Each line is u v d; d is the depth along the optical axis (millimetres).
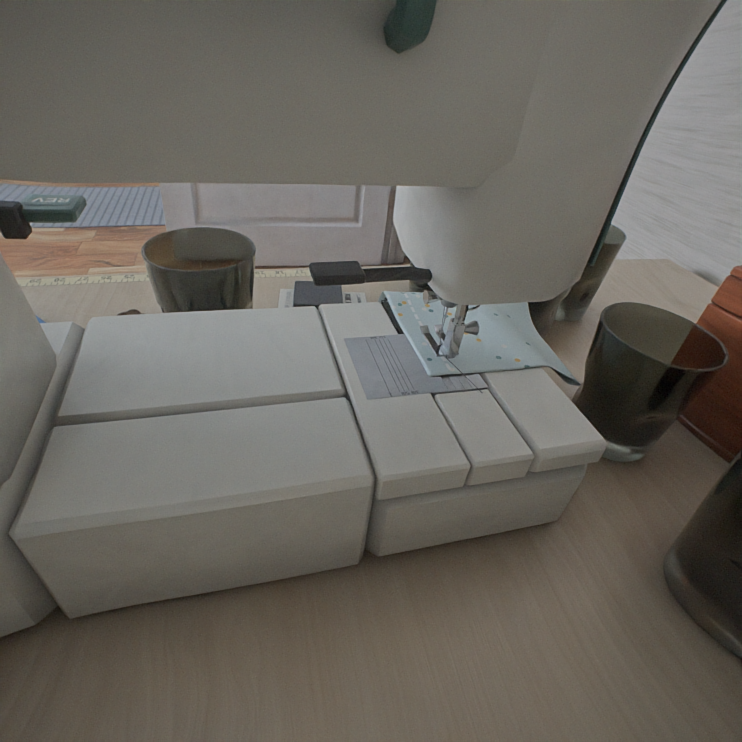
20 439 216
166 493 205
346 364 293
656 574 289
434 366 298
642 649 253
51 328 293
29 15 120
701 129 728
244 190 1966
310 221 2122
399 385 281
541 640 250
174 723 208
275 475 219
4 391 207
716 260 714
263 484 214
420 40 132
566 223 199
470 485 254
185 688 217
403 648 241
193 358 283
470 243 196
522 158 175
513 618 259
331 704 218
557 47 153
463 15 140
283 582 264
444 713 219
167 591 237
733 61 703
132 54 126
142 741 204
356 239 2214
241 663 228
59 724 209
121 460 217
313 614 251
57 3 119
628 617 265
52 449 218
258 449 231
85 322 446
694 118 738
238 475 217
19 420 217
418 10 123
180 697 215
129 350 283
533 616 261
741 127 685
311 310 341
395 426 253
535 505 280
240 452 228
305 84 141
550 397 286
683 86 755
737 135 688
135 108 134
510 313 383
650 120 188
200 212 1987
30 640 230
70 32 122
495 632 252
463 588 271
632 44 159
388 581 270
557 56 154
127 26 123
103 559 207
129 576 220
